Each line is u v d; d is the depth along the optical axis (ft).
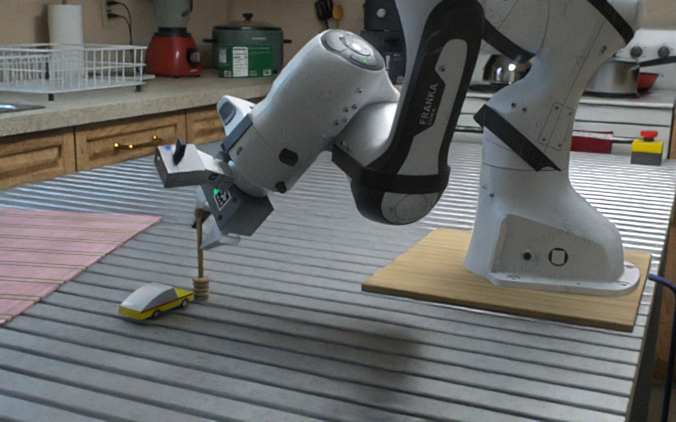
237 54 9.562
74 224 4.281
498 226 3.373
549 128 3.301
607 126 8.109
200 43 11.328
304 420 2.265
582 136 7.995
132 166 6.038
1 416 2.258
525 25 3.203
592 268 3.317
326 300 3.268
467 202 5.056
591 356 2.754
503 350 2.778
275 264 3.699
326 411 2.319
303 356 2.695
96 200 4.905
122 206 4.764
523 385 2.512
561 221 3.321
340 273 3.587
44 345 2.742
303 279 3.493
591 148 7.985
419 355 2.724
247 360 2.684
